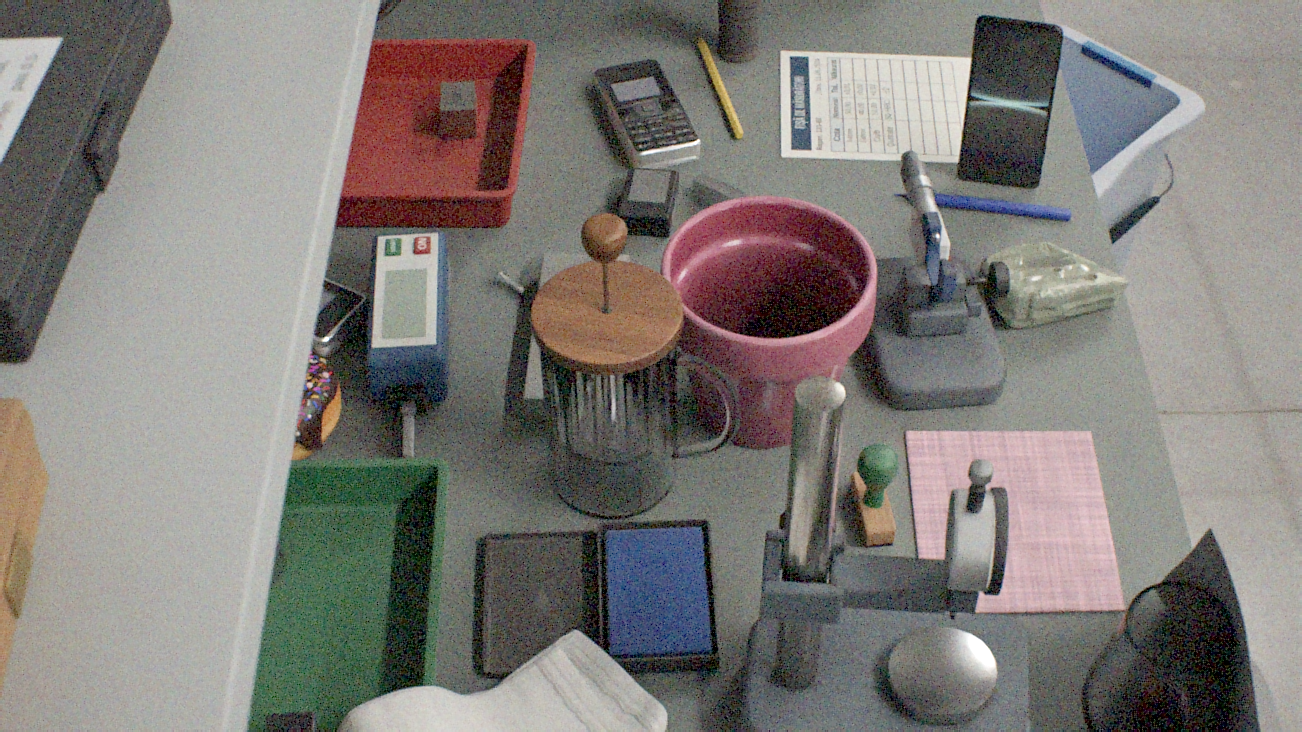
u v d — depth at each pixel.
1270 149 2.831
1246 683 0.945
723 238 1.221
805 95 1.498
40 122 0.611
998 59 1.333
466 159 1.434
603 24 1.576
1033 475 1.198
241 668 0.490
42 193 0.583
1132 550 1.153
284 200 0.625
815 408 0.872
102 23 0.655
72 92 0.624
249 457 0.539
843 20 1.581
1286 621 2.157
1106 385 1.260
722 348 1.123
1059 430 1.229
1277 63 3.006
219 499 0.527
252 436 0.545
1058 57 1.320
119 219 0.619
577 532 1.157
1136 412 1.241
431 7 1.598
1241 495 2.305
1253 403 2.424
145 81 0.674
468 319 1.309
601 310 1.094
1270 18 3.107
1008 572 1.139
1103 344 1.289
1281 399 2.430
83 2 0.666
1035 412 1.242
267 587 0.527
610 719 1.054
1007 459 1.208
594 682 1.073
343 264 1.352
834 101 1.492
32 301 0.567
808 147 1.448
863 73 1.521
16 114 0.615
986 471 0.903
